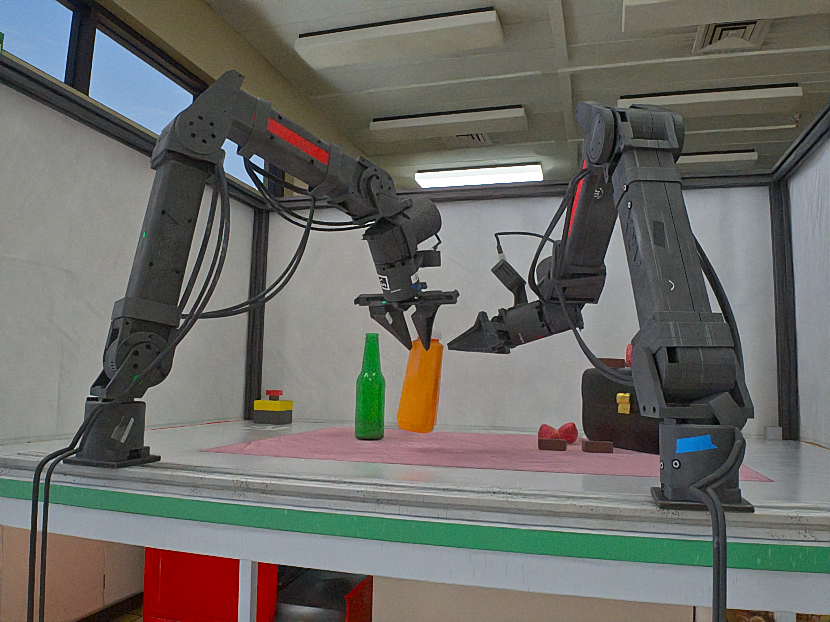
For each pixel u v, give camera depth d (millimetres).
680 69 4074
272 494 569
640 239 570
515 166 6016
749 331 1310
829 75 4043
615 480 735
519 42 3814
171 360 670
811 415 1195
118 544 2195
